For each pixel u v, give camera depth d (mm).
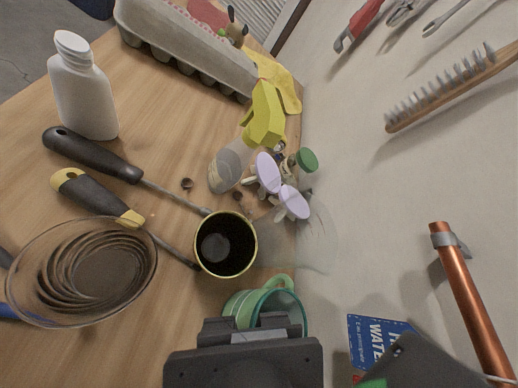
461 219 221
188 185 328
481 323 148
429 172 267
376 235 292
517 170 202
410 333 65
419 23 398
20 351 178
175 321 250
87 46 178
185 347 248
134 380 212
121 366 210
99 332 209
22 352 178
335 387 261
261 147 485
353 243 319
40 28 1060
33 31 1036
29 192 215
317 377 122
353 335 222
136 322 228
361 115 429
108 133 266
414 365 55
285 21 1415
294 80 757
